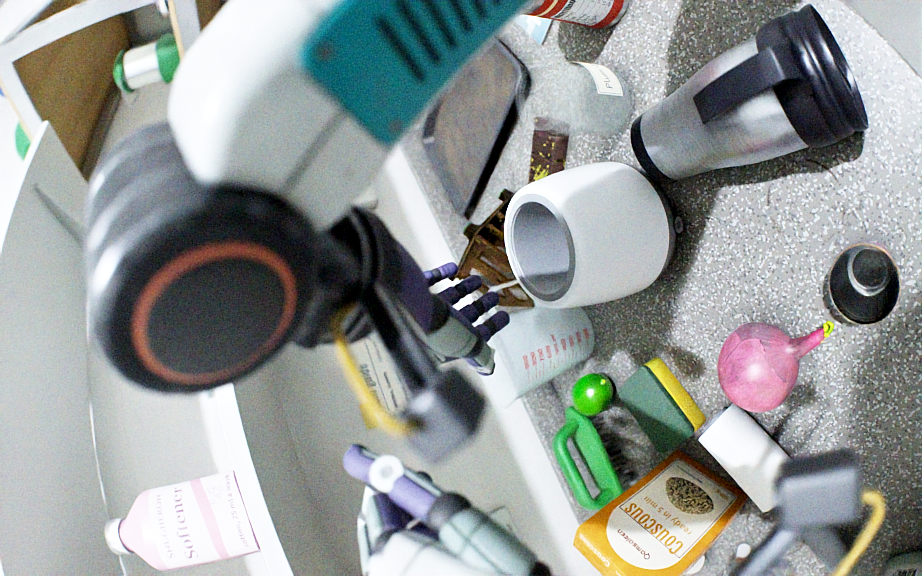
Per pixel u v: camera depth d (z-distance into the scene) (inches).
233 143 2.63
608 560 10.29
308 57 2.59
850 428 6.86
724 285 11.03
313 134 3.18
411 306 6.74
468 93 22.83
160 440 16.39
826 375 7.73
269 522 8.95
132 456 15.33
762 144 6.66
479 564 4.40
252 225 3.07
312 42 2.52
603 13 10.76
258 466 10.10
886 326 5.71
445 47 3.51
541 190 11.20
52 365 12.54
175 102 3.07
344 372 21.35
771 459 8.75
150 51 17.88
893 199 4.98
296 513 12.27
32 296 11.80
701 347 12.48
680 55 9.74
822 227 7.26
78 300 16.68
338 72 2.89
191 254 2.73
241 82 2.42
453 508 5.35
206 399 18.38
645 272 11.52
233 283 3.14
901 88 3.76
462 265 21.55
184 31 16.13
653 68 10.93
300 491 14.82
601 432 18.54
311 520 14.31
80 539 9.55
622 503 12.40
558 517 19.74
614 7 10.56
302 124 3.02
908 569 3.21
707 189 10.72
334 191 3.82
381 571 4.59
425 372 4.10
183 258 2.68
